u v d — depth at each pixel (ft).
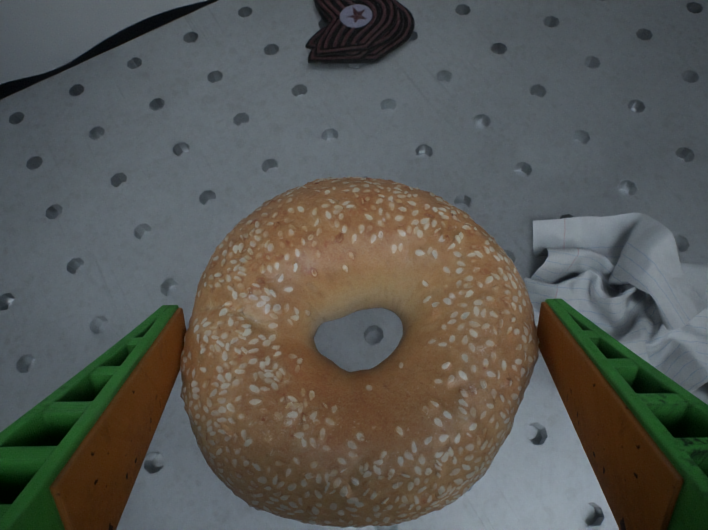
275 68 1.437
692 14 1.420
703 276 1.070
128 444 0.329
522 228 1.215
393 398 0.384
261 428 0.369
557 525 0.985
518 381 0.389
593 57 1.391
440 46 1.431
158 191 1.312
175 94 1.424
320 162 1.315
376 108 1.367
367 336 1.182
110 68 1.473
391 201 0.431
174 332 0.413
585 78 1.362
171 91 1.429
